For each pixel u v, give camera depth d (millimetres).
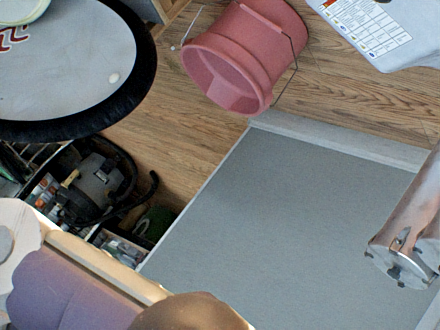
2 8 2491
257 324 2599
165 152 4507
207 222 3010
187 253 2954
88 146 5240
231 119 3569
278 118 3179
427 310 2320
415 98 2519
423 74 2386
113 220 6140
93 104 2144
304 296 2586
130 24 2261
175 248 2999
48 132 2166
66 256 117
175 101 3808
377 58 1792
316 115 3039
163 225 5354
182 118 3928
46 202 5319
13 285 118
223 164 3177
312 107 3008
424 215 1661
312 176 2914
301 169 2963
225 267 2824
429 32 1596
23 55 2404
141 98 2147
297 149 3040
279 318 2574
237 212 2972
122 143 4883
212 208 3046
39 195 5602
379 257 1708
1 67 2417
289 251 2738
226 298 2731
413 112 2592
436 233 1484
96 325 110
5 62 2423
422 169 1751
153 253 3035
